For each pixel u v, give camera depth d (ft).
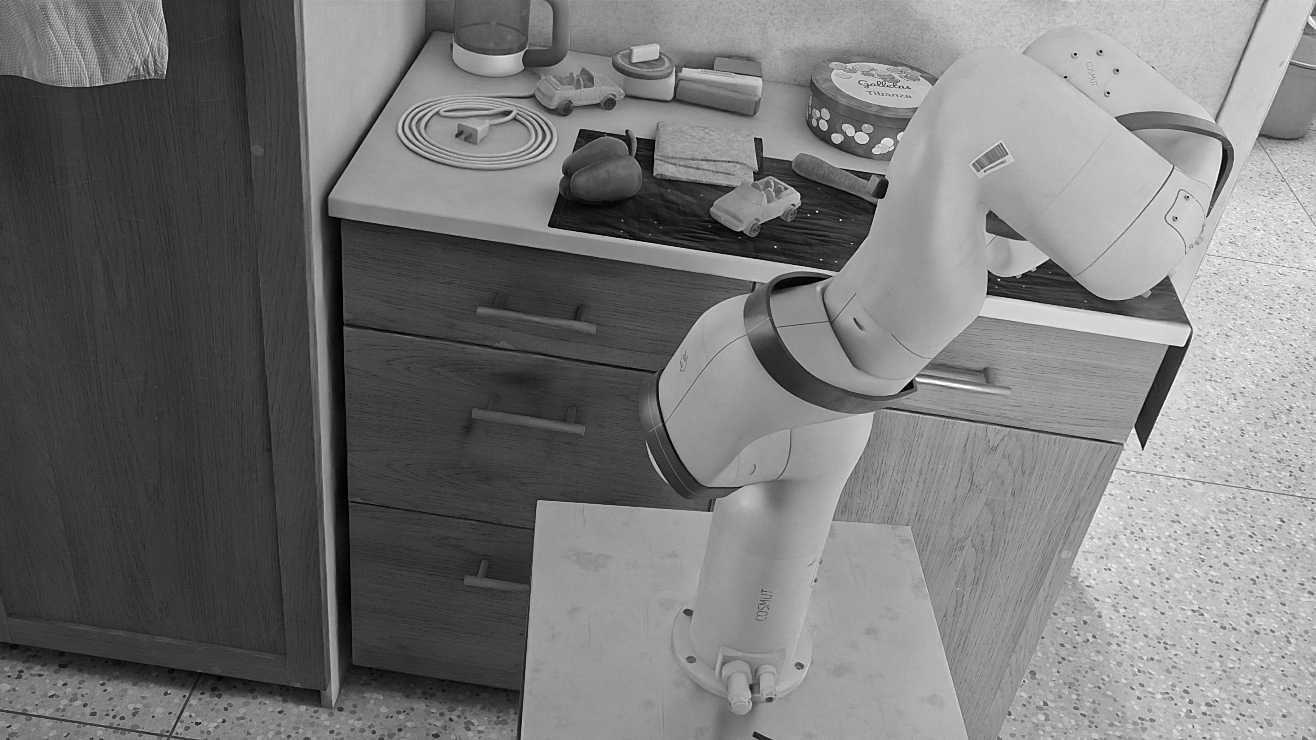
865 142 5.398
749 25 5.863
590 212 4.774
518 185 4.881
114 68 4.035
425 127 5.176
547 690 3.523
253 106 4.331
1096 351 4.765
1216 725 6.860
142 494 5.474
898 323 2.584
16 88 4.403
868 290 2.597
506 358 5.031
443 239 4.741
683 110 5.608
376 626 6.003
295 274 4.713
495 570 5.717
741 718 3.527
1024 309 4.643
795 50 5.911
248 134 4.424
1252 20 5.643
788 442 3.049
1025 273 4.804
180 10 4.183
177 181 4.559
